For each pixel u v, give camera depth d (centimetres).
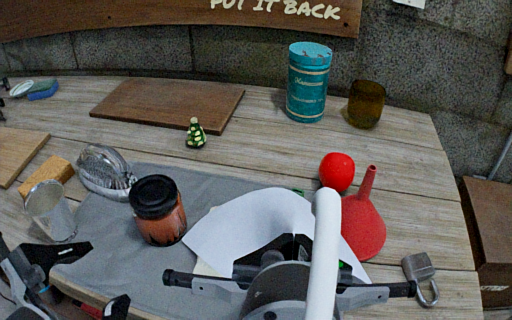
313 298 7.0
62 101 76.7
